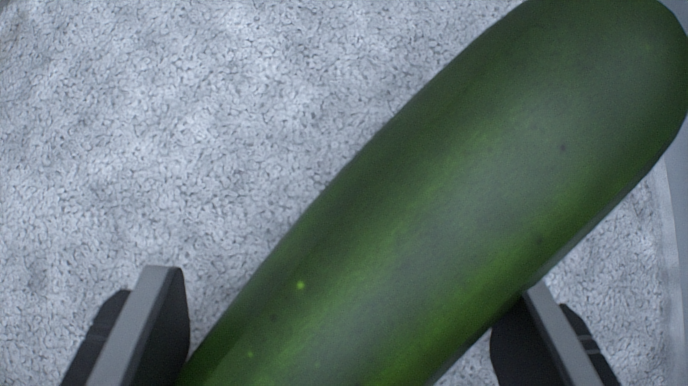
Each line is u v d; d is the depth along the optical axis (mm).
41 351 118
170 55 133
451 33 139
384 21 138
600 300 129
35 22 133
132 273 123
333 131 132
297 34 136
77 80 130
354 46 136
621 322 128
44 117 128
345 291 84
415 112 94
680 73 82
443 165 85
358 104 134
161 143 129
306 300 85
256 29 136
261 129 131
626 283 130
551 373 77
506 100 84
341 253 86
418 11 139
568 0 86
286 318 85
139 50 133
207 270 125
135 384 70
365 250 85
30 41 132
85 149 128
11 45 131
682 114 85
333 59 135
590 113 81
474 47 95
